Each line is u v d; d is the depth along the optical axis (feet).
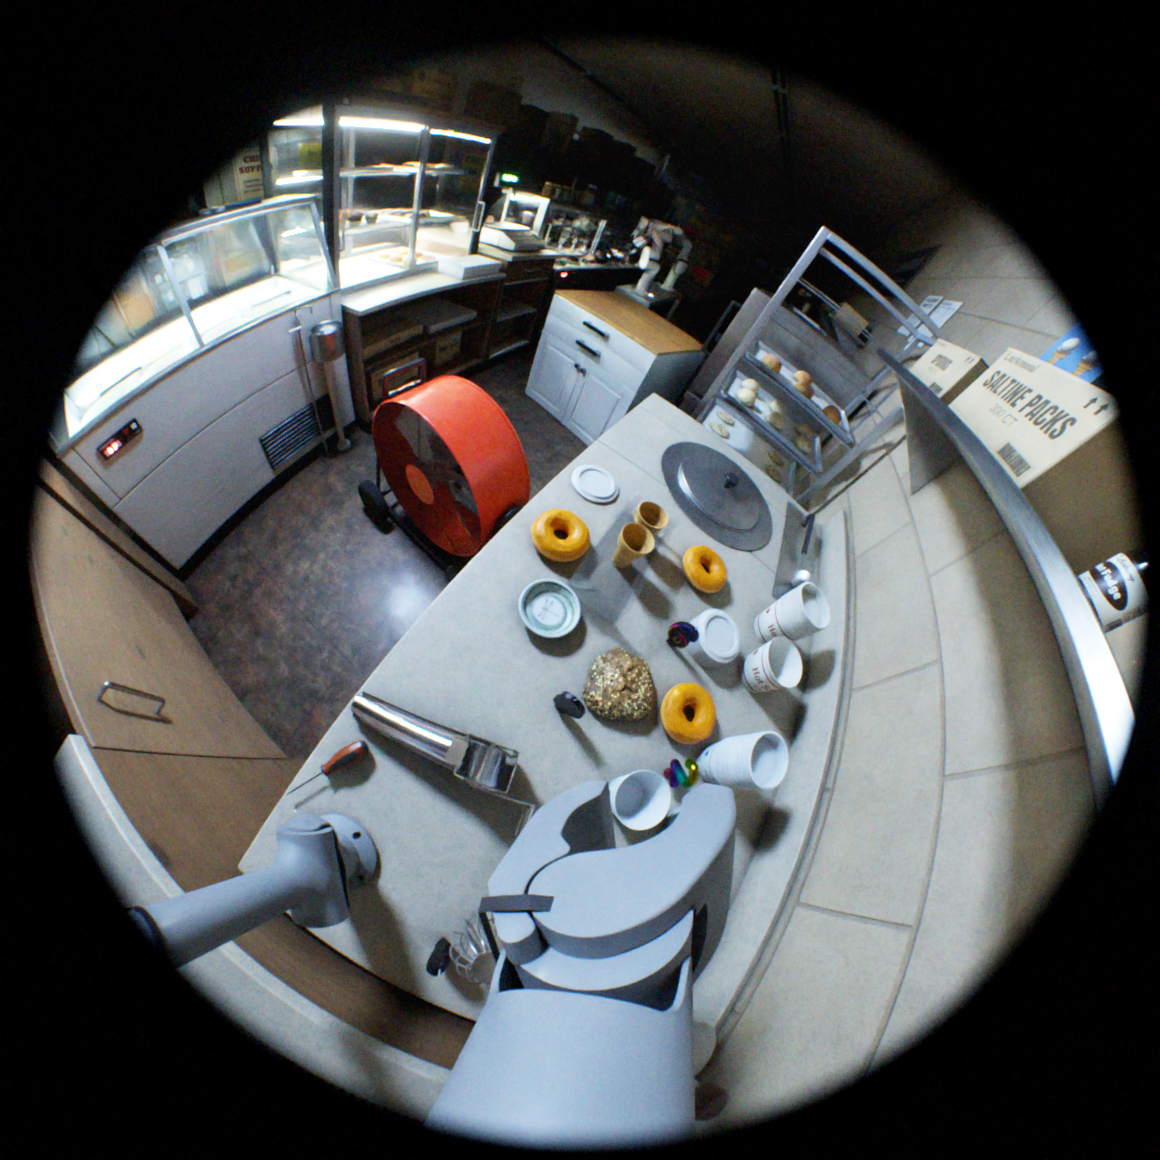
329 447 4.959
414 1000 0.764
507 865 0.328
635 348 4.866
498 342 7.176
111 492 1.478
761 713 1.971
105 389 0.954
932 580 1.529
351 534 4.511
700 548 2.218
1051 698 0.543
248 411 2.908
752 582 2.431
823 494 3.684
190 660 2.014
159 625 1.774
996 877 0.406
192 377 1.854
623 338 4.869
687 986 0.183
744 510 2.680
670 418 3.060
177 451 2.163
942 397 1.082
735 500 2.675
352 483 4.846
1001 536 1.066
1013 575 0.928
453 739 1.173
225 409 2.543
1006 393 0.599
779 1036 0.543
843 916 0.835
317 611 3.897
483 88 4.609
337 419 4.477
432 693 1.454
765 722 1.952
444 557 4.763
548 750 1.513
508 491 3.526
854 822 1.172
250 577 3.643
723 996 0.869
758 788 1.280
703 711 1.732
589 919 0.237
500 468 3.303
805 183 7.380
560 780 1.467
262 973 0.400
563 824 0.419
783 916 1.086
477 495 3.185
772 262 37.063
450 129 1.967
